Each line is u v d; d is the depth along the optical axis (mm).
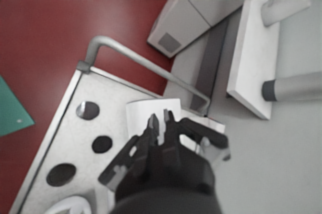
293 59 401
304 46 389
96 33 978
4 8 710
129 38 1131
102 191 302
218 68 686
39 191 239
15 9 734
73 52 890
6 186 701
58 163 256
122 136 332
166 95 1145
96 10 981
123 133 334
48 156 248
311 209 269
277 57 445
